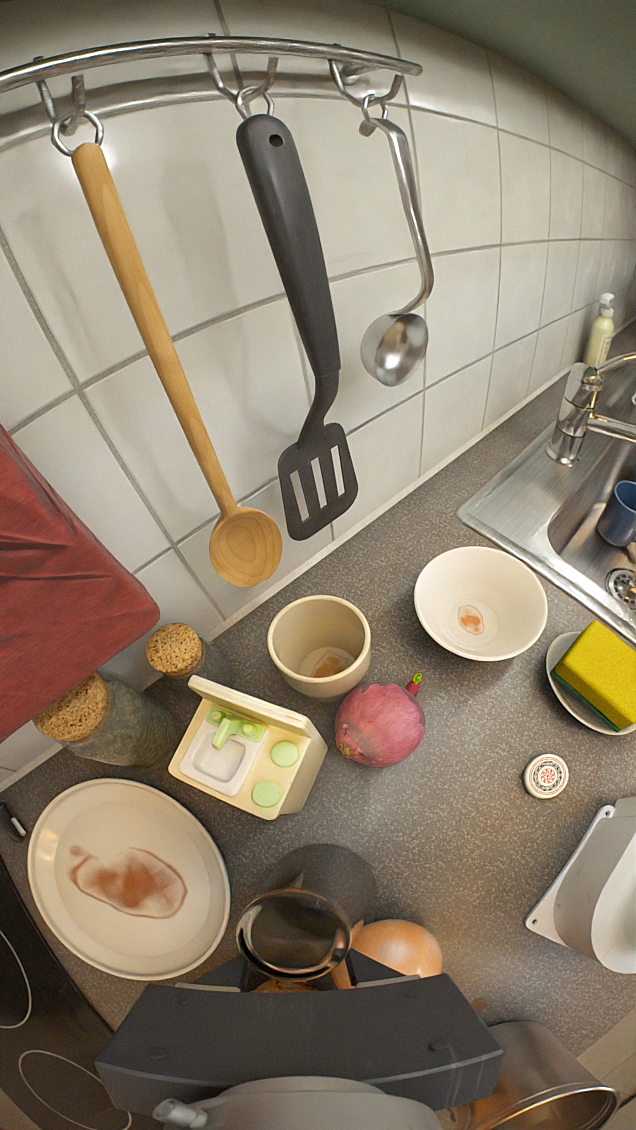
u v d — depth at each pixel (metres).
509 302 0.386
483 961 0.183
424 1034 0.061
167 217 0.154
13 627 0.185
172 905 0.249
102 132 0.074
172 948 0.221
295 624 0.342
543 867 0.224
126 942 0.224
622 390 0.583
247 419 0.282
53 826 0.295
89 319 0.170
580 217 0.356
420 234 0.170
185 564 0.332
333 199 0.195
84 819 0.304
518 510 0.446
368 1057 0.053
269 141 0.111
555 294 0.443
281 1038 0.067
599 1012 0.105
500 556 0.350
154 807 0.307
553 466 0.481
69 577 0.183
